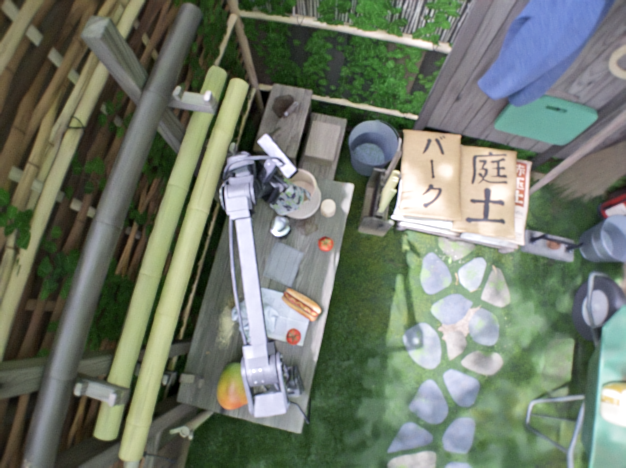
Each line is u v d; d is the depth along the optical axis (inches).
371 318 80.05
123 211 26.60
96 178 35.79
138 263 49.02
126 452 30.17
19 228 26.39
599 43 45.92
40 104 26.78
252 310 29.96
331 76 72.28
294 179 54.00
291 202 42.71
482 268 82.80
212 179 36.65
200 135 37.94
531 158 83.73
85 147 33.55
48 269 30.75
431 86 67.00
